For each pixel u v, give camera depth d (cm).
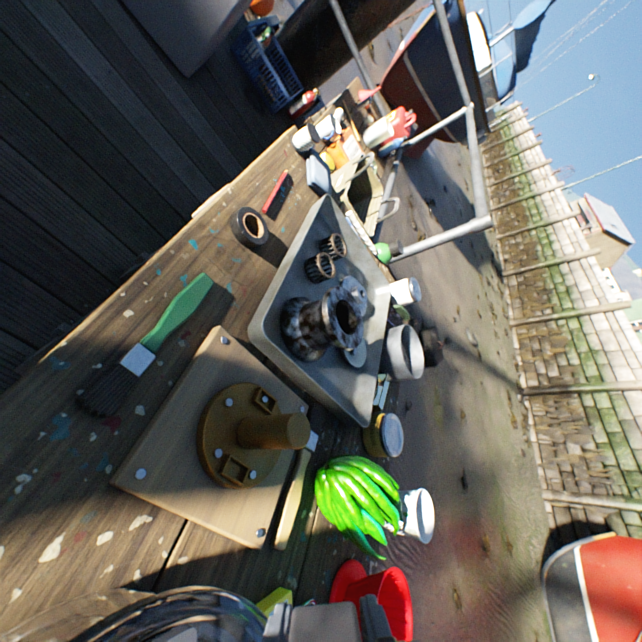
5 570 24.1
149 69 143.8
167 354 36.8
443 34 190.8
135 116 132.3
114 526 29.3
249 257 51.2
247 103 195.2
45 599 25.3
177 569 32.5
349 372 65.5
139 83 137.9
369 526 44.3
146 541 30.9
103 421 30.4
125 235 116.9
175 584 32.1
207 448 34.3
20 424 26.1
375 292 84.1
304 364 54.9
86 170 112.0
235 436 37.4
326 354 60.7
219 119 171.8
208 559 35.0
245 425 37.2
